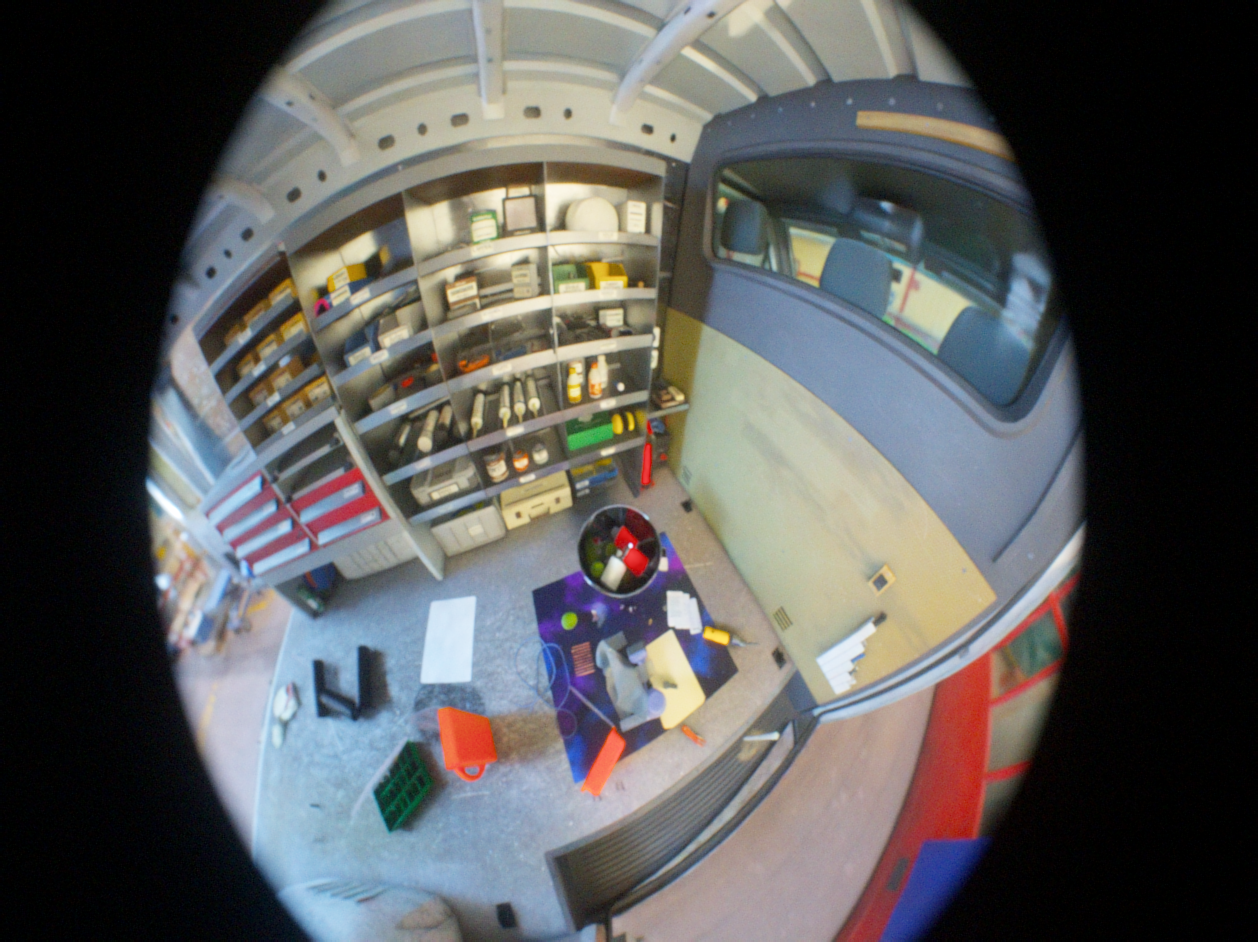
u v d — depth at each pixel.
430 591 1.007
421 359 0.836
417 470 0.770
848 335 0.459
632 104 0.493
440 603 0.976
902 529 0.383
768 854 0.614
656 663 0.888
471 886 0.302
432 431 0.860
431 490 0.903
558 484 1.351
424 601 0.968
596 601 1.064
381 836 0.287
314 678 0.485
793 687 0.823
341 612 0.800
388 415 0.612
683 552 1.236
